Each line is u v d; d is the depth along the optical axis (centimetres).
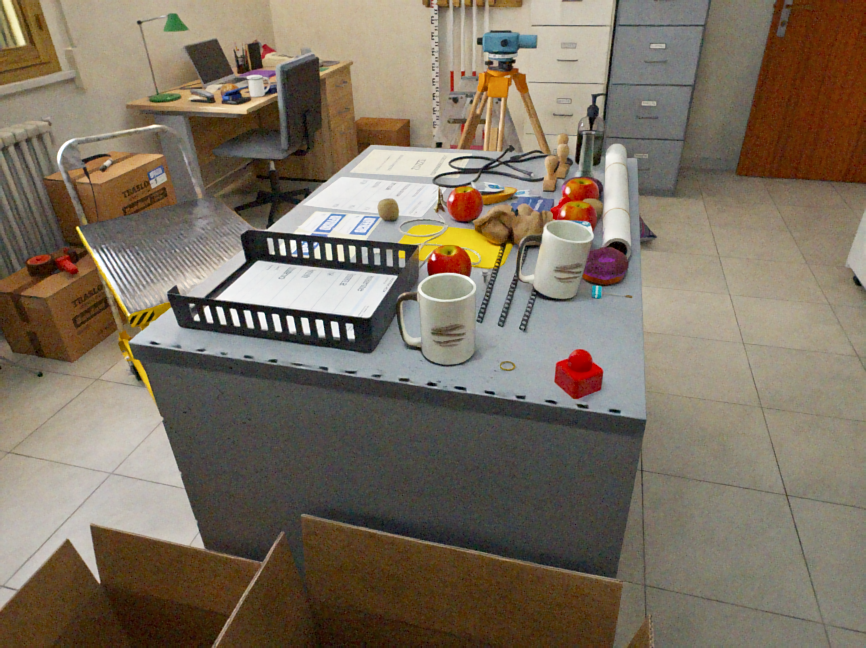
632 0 331.5
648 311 266.0
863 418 204.5
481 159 171.1
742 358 234.9
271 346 93.8
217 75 352.9
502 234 119.9
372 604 103.8
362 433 92.4
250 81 317.7
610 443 80.9
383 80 453.8
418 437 89.7
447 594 98.2
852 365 229.3
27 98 270.4
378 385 86.6
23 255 263.9
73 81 292.3
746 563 158.8
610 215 121.8
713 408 210.6
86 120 302.0
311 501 104.1
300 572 116.0
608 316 98.6
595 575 89.9
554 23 347.0
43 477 191.7
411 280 106.5
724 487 180.6
